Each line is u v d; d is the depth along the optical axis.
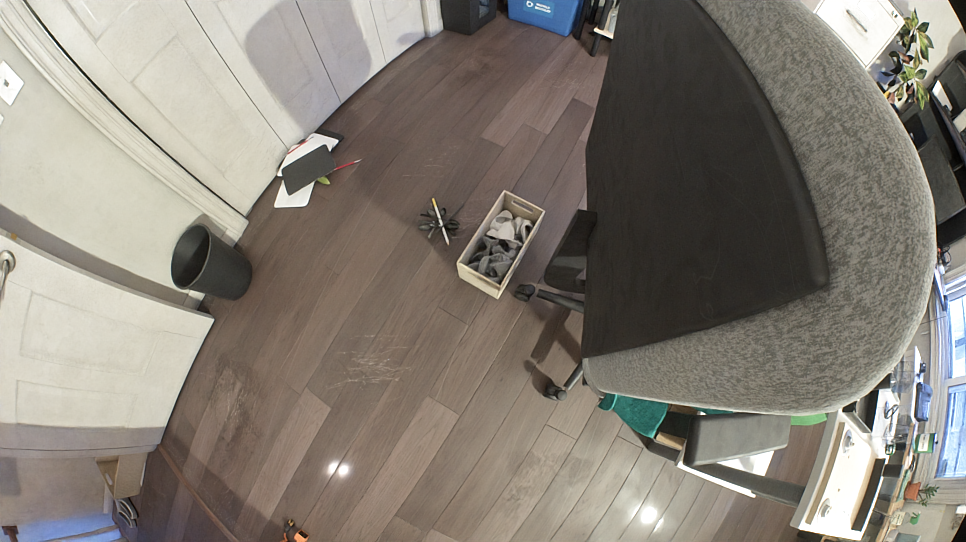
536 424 0.894
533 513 0.796
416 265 1.063
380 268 1.062
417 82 1.367
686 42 0.112
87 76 0.244
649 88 0.178
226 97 0.756
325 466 0.848
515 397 0.923
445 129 1.254
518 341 0.978
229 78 0.719
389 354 0.970
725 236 0.100
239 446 0.850
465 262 0.986
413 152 1.217
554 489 0.821
